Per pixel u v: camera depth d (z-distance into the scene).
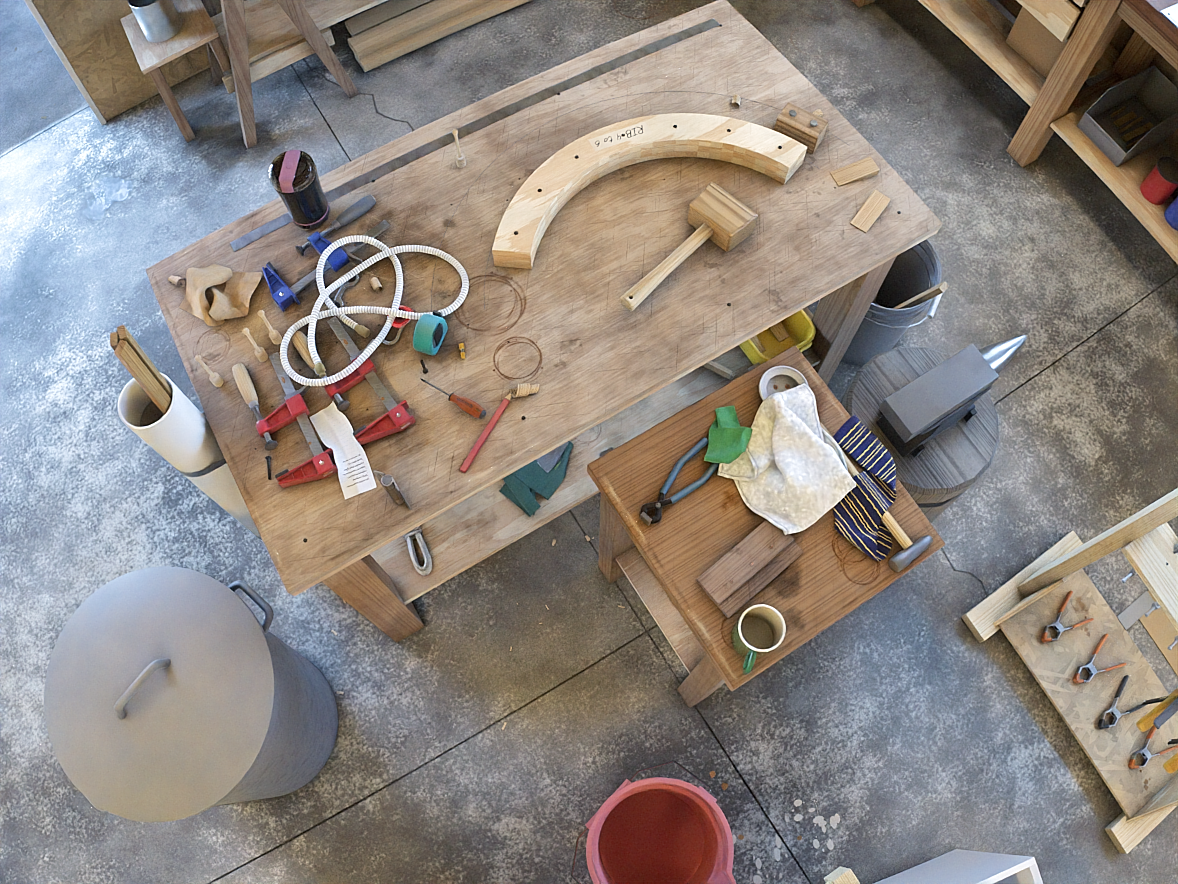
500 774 2.197
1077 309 2.703
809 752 2.208
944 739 2.211
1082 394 2.587
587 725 2.243
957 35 2.862
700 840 2.123
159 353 2.664
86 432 2.564
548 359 1.674
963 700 2.249
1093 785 2.147
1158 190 2.519
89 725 1.561
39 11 2.503
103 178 2.944
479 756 2.214
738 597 1.592
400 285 1.720
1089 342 2.657
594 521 2.450
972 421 1.903
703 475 1.677
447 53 3.126
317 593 2.377
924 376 1.740
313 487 1.581
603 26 3.171
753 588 1.598
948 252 2.782
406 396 1.648
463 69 3.092
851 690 2.267
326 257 1.725
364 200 1.786
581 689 2.278
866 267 1.757
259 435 1.621
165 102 2.791
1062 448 2.519
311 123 3.008
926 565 2.392
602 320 1.705
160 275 1.761
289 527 1.553
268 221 1.806
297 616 2.353
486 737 2.233
